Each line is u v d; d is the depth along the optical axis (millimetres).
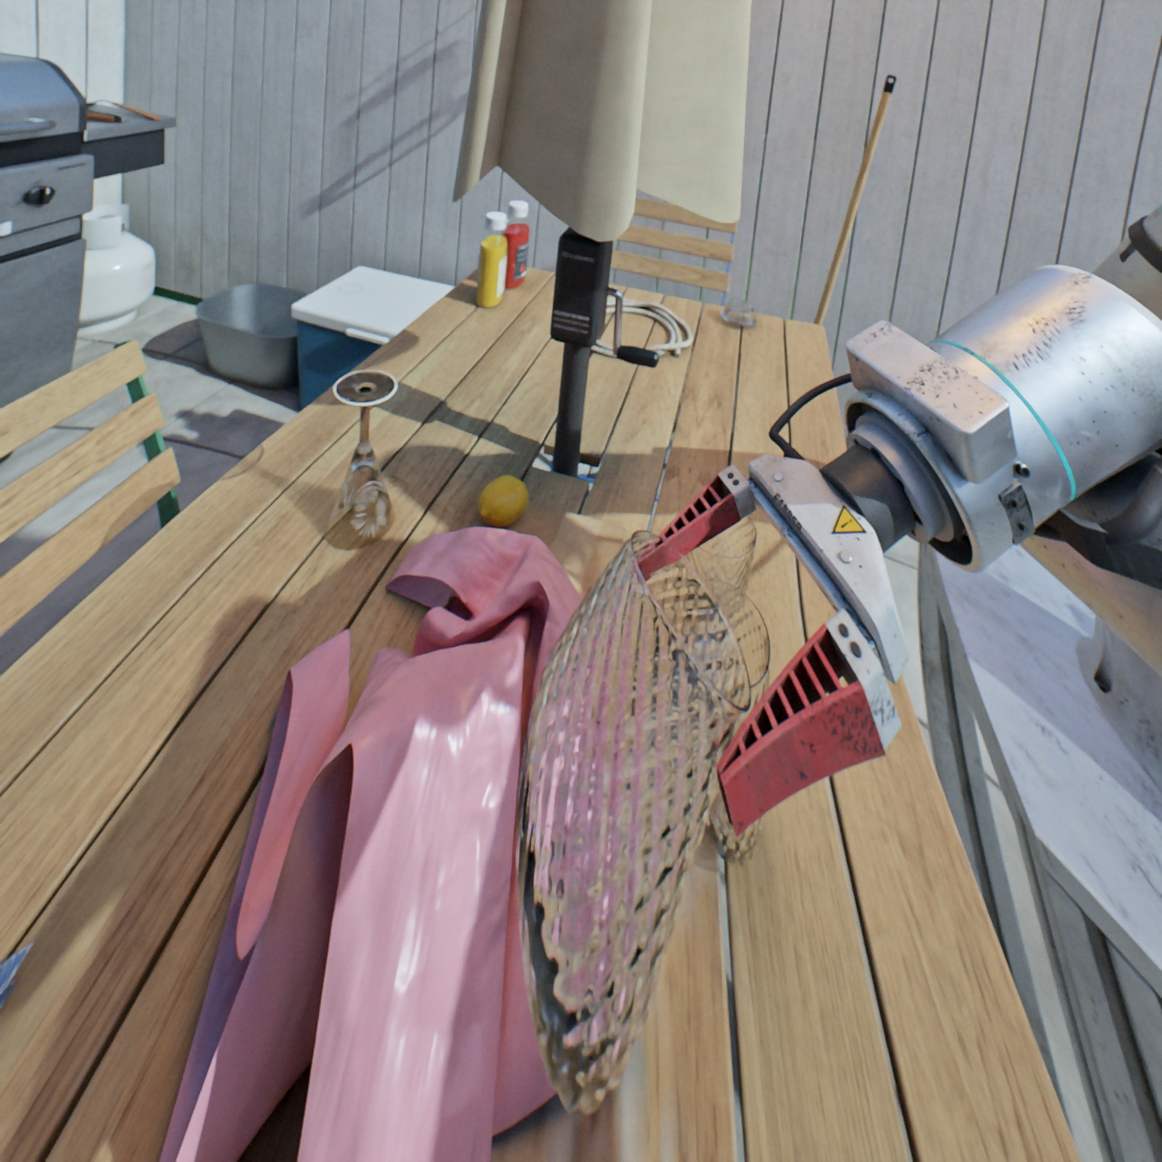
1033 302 410
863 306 1944
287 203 2433
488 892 484
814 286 1975
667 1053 504
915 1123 519
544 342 1219
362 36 2300
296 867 483
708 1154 494
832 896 553
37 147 1682
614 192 655
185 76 2512
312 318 1932
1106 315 395
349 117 2335
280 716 586
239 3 2419
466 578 625
